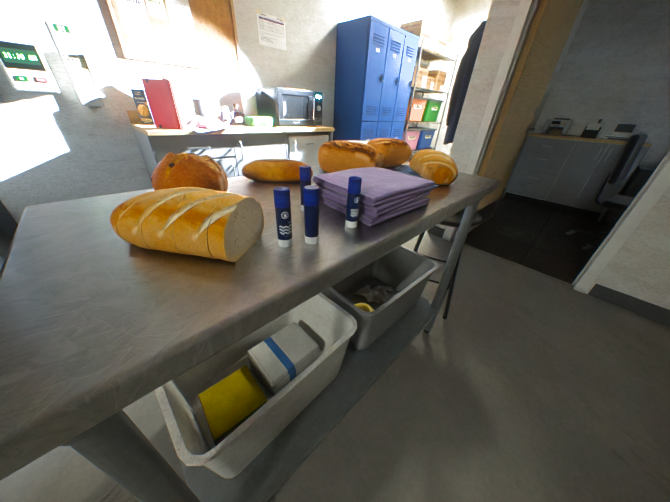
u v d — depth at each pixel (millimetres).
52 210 456
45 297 261
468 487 769
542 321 1421
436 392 1027
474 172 1953
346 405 782
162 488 319
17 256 323
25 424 162
